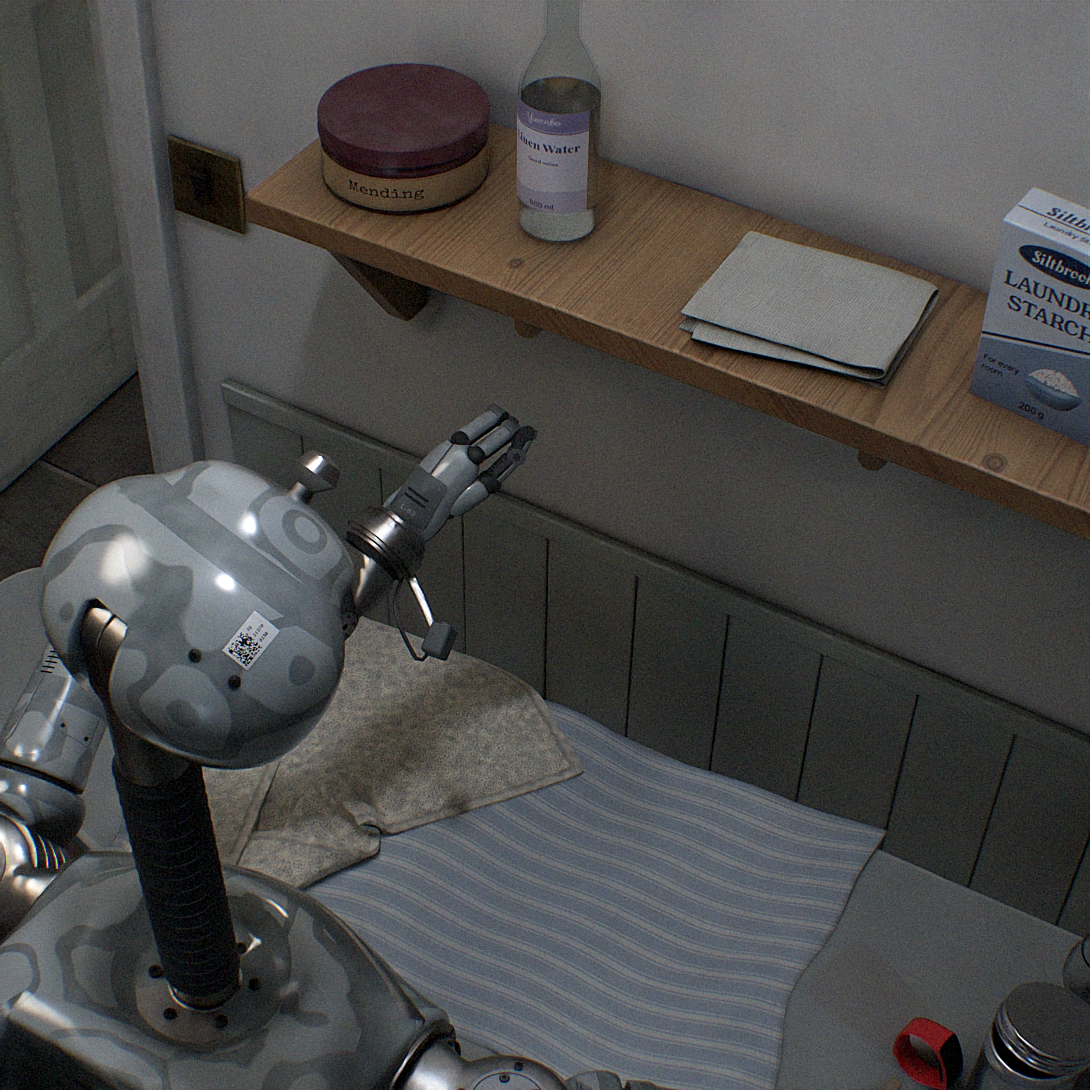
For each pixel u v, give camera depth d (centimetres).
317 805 171.4
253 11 163.4
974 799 177.3
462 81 150.6
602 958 162.7
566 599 190.1
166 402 202.0
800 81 139.6
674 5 141.1
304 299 183.7
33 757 120.4
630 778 176.8
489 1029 157.3
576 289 141.1
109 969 108.5
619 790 175.8
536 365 172.9
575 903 166.8
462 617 200.9
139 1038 104.4
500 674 185.6
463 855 170.3
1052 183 133.6
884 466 158.9
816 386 133.8
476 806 173.7
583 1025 157.9
